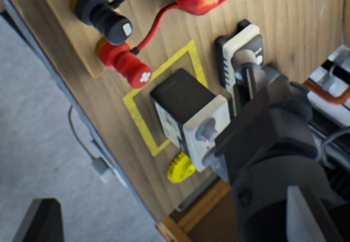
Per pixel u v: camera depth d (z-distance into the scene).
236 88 0.581
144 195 0.857
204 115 0.682
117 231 2.721
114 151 0.737
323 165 1.593
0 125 1.804
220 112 0.699
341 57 1.174
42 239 0.150
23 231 0.152
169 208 0.943
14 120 1.838
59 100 1.946
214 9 0.738
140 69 0.549
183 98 0.710
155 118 0.769
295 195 0.169
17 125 1.859
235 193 0.458
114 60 0.570
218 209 2.234
